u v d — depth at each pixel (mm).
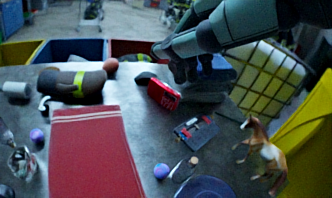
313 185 544
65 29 3030
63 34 2786
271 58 998
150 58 1211
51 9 4513
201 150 401
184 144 405
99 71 432
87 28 3305
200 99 554
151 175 315
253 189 325
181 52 102
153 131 414
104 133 357
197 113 518
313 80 4474
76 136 325
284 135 948
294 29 2503
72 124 346
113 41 1101
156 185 298
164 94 473
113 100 465
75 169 265
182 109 515
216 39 78
